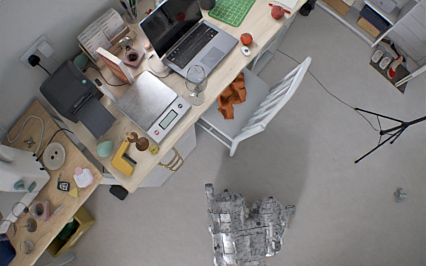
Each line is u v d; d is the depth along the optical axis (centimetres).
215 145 165.3
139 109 90.2
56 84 79.7
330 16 197.7
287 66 181.8
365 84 179.4
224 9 106.8
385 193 155.7
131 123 92.3
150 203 154.9
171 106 91.1
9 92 79.8
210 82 96.8
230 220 128.3
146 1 108.5
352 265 142.3
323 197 155.9
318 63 183.3
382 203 153.8
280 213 131.0
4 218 72.1
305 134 167.7
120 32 94.9
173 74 97.7
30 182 73.3
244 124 122.0
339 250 145.7
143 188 157.4
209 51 98.9
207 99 94.9
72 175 85.7
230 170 161.0
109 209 153.3
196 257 146.0
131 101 91.0
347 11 194.5
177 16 90.8
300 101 174.2
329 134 167.8
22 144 88.6
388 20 156.3
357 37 192.3
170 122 90.3
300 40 188.8
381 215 151.4
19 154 74.3
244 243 124.7
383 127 169.6
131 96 91.5
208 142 165.8
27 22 67.6
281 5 108.7
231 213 126.3
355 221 150.9
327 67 182.5
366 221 150.6
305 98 174.9
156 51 93.1
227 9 106.8
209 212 134.5
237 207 130.3
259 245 124.9
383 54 187.2
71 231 139.6
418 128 169.8
